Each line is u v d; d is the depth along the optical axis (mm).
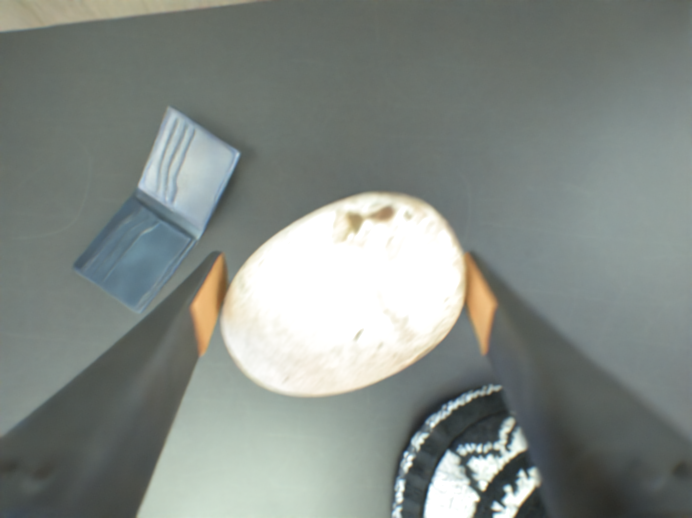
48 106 478
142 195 464
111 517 85
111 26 500
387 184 491
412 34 529
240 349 148
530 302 479
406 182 493
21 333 433
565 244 494
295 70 508
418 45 526
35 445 83
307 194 482
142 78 492
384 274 137
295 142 492
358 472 434
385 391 450
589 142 520
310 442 435
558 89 530
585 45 544
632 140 525
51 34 493
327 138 496
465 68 526
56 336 435
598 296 486
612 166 517
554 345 110
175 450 425
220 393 437
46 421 89
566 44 542
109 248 448
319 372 145
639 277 494
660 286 494
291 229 147
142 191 464
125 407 94
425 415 448
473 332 468
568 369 102
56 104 479
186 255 457
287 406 440
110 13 495
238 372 442
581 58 540
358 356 143
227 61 504
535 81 530
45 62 486
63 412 91
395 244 138
